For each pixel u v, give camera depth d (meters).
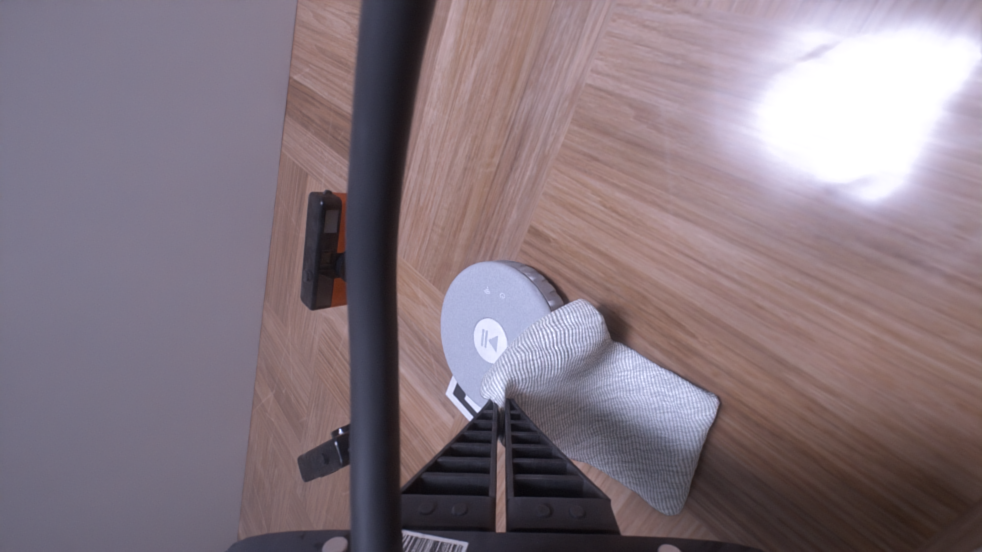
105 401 0.575
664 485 0.225
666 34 0.219
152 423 0.641
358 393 0.055
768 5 0.189
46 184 0.424
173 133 0.474
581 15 0.250
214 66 0.468
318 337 0.541
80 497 0.623
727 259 0.210
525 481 0.134
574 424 0.237
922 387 0.167
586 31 0.249
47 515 0.602
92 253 0.480
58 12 0.373
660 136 0.226
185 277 0.563
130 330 0.550
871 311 0.175
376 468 0.054
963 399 0.160
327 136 0.474
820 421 0.191
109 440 0.608
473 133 0.320
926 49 0.158
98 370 0.549
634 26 0.230
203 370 0.654
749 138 0.199
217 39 0.458
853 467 0.184
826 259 0.184
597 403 0.244
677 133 0.220
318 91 0.477
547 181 0.278
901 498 0.175
